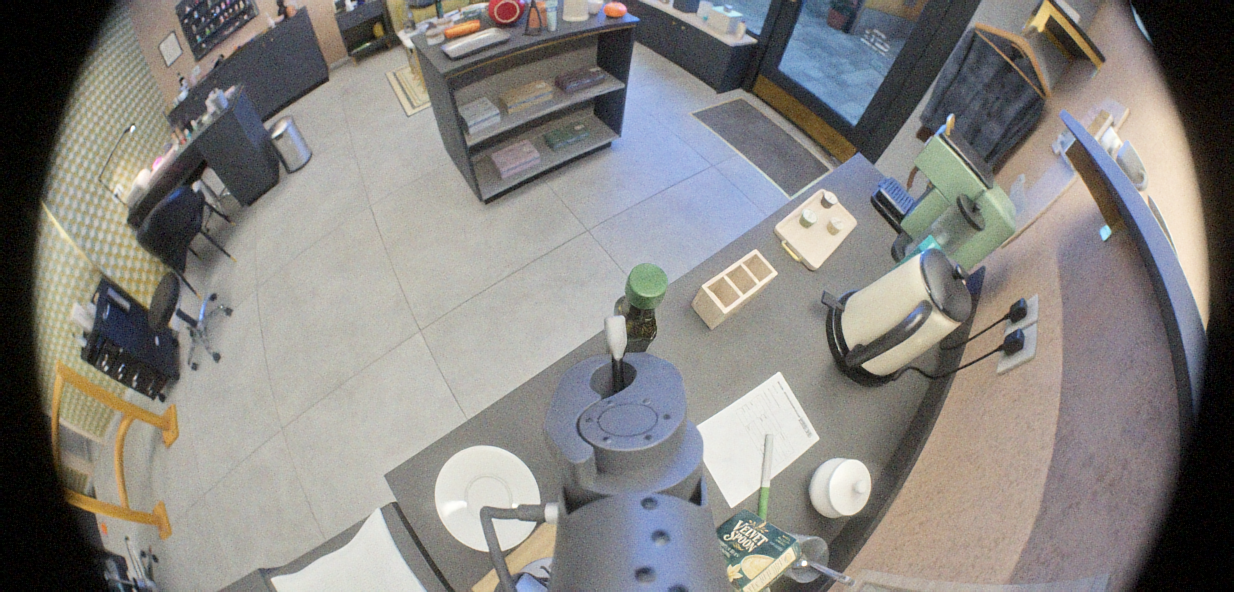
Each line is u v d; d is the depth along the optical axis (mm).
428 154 1870
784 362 527
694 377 505
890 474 425
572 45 1483
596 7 1238
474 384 1332
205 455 894
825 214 679
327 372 1255
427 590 330
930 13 1028
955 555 199
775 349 536
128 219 634
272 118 2076
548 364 1402
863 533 359
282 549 842
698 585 80
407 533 363
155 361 792
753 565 309
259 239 1503
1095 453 92
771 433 475
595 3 1217
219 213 1340
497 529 378
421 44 1099
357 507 1033
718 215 1835
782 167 2091
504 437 442
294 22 1563
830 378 522
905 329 354
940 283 356
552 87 1540
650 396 165
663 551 90
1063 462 134
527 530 376
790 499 433
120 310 531
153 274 926
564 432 140
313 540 914
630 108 2198
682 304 555
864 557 329
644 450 128
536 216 1717
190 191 937
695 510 114
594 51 1590
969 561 174
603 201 1797
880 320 445
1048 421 191
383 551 340
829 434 479
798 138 2291
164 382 872
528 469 410
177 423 891
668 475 128
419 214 1668
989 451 269
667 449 134
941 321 357
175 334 1094
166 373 875
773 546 321
